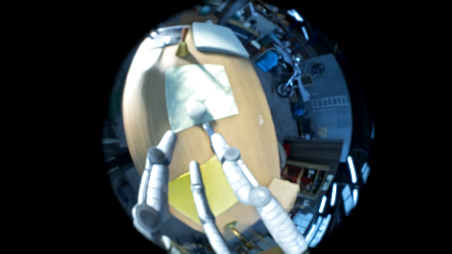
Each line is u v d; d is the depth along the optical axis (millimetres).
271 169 404
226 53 247
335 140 908
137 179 360
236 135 274
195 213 165
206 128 195
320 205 2473
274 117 2031
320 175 1359
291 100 2881
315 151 1487
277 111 2163
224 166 61
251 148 313
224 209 229
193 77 183
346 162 1634
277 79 2490
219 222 212
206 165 208
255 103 333
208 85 214
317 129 2842
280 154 735
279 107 2271
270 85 2063
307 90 2596
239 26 341
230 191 249
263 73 1914
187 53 148
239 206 276
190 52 158
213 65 218
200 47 161
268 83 2005
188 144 187
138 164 89
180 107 171
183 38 76
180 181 160
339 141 800
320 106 2332
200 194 66
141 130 104
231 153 67
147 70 78
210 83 217
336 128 1813
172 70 138
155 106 128
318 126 2760
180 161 171
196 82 191
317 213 1996
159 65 103
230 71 261
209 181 210
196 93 195
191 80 181
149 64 74
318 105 2411
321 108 2320
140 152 99
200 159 204
